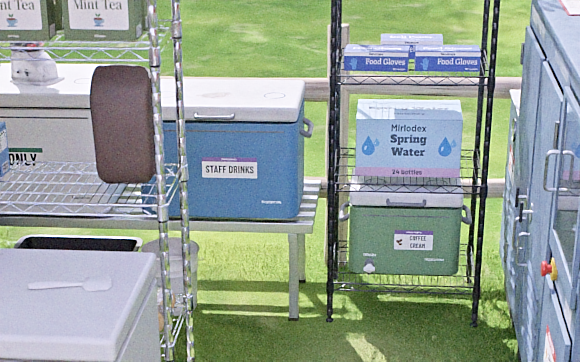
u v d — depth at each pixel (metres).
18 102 4.319
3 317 2.601
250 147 4.282
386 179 4.536
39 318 2.592
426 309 4.670
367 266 4.480
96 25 2.908
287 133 4.244
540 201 3.465
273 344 4.424
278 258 5.155
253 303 4.759
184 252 3.399
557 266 3.088
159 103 2.893
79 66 4.651
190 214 4.423
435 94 4.730
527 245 3.739
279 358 4.319
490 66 4.096
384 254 4.510
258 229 4.403
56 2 3.011
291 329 4.529
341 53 4.562
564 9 3.580
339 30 4.523
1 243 5.377
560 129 3.116
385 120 4.309
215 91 4.417
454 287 4.462
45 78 4.405
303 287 4.891
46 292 2.718
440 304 4.709
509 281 4.226
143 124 3.073
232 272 5.025
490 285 4.863
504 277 4.825
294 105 4.218
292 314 4.588
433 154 4.340
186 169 3.294
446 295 4.786
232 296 4.826
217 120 4.258
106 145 3.115
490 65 4.094
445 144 4.319
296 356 4.331
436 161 4.350
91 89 3.071
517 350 4.290
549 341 3.184
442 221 4.424
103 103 3.066
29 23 2.921
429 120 4.289
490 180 4.876
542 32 3.666
